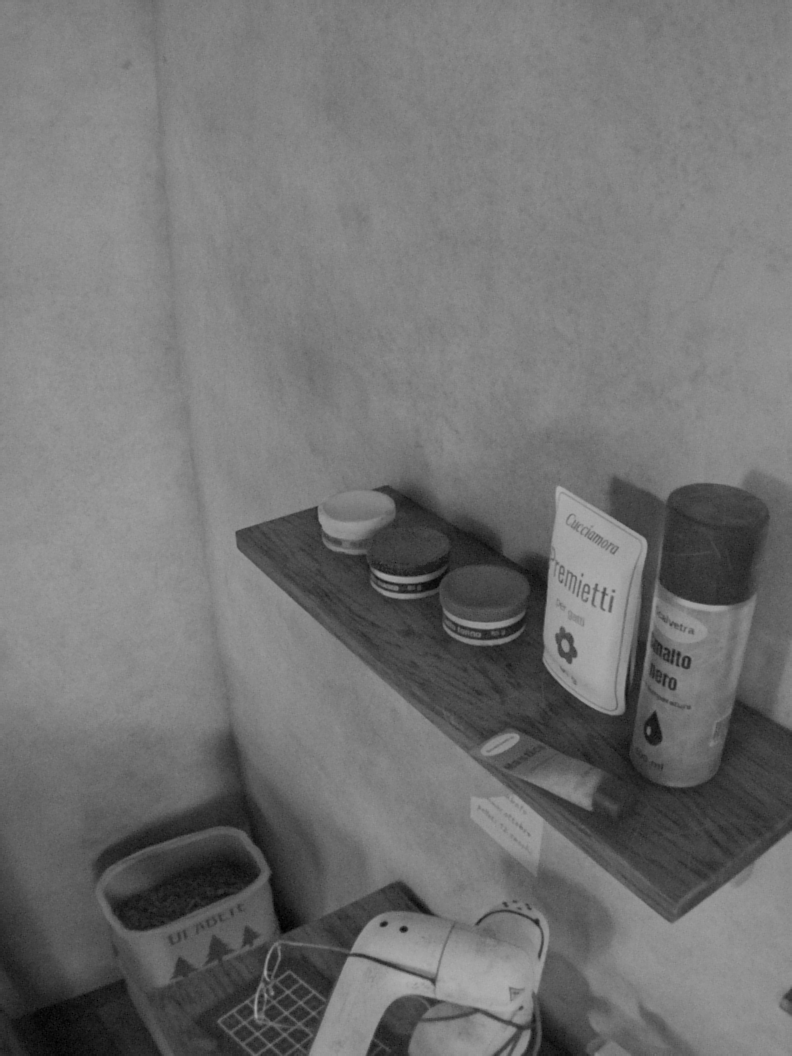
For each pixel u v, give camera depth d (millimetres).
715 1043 763
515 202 706
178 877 1782
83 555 1519
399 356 916
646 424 660
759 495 587
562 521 646
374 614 778
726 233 545
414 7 727
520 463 801
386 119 814
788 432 552
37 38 1139
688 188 558
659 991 826
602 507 727
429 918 810
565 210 662
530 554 826
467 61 696
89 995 1891
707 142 531
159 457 1533
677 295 597
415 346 887
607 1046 777
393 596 798
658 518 677
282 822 1746
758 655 624
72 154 1249
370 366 970
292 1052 1018
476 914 1131
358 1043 732
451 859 1148
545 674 692
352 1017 738
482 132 710
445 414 877
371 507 882
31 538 1453
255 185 1081
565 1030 1016
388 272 888
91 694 1627
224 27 1036
